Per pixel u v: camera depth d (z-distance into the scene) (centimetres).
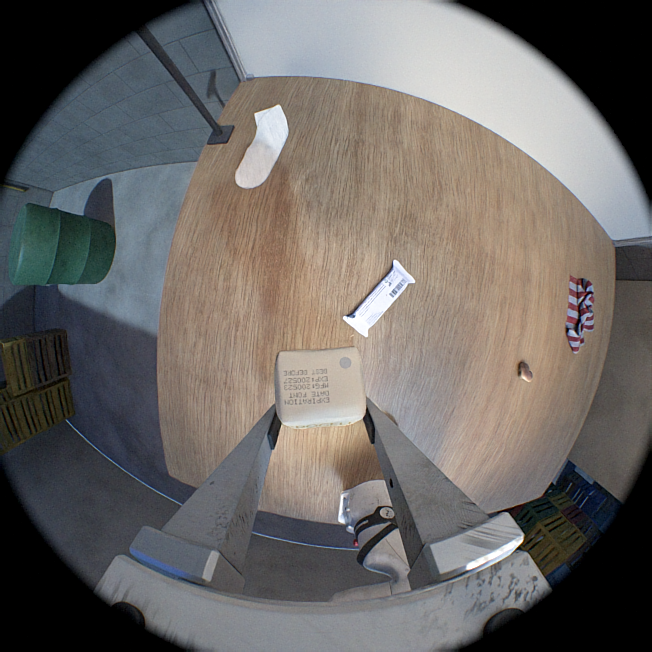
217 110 65.7
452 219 41.6
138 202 122.9
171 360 47.8
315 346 46.1
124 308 133.9
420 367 46.0
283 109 38.9
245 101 38.4
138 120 59.5
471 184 40.1
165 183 120.9
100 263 115.8
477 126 36.9
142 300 132.6
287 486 51.4
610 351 65.8
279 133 39.7
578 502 98.9
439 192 40.9
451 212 41.4
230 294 45.3
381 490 46.9
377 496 45.2
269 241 43.7
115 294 132.8
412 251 43.0
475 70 19.4
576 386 45.5
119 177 119.3
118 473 150.2
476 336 44.8
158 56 10.4
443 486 5.3
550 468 50.4
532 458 49.4
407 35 16.9
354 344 45.8
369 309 43.2
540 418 47.2
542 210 39.2
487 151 38.1
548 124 20.8
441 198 41.1
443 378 46.2
